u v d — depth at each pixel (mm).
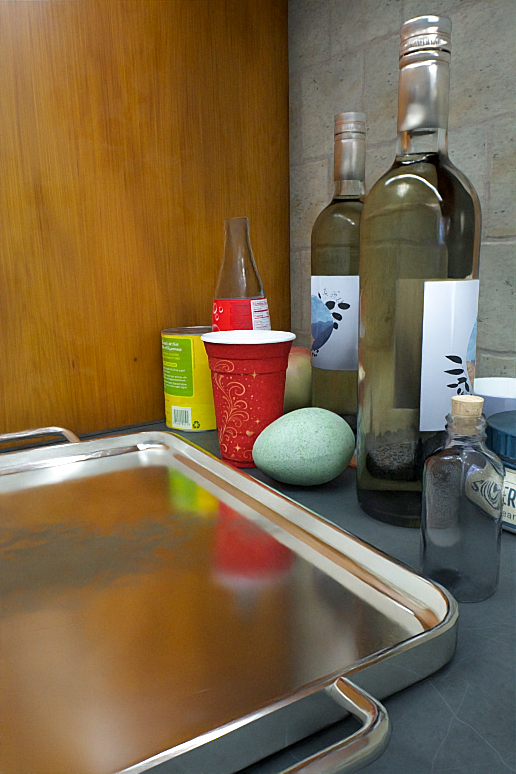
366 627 271
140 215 625
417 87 348
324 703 213
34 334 578
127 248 622
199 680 238
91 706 225
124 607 291
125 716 220
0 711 224
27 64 539
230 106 670
